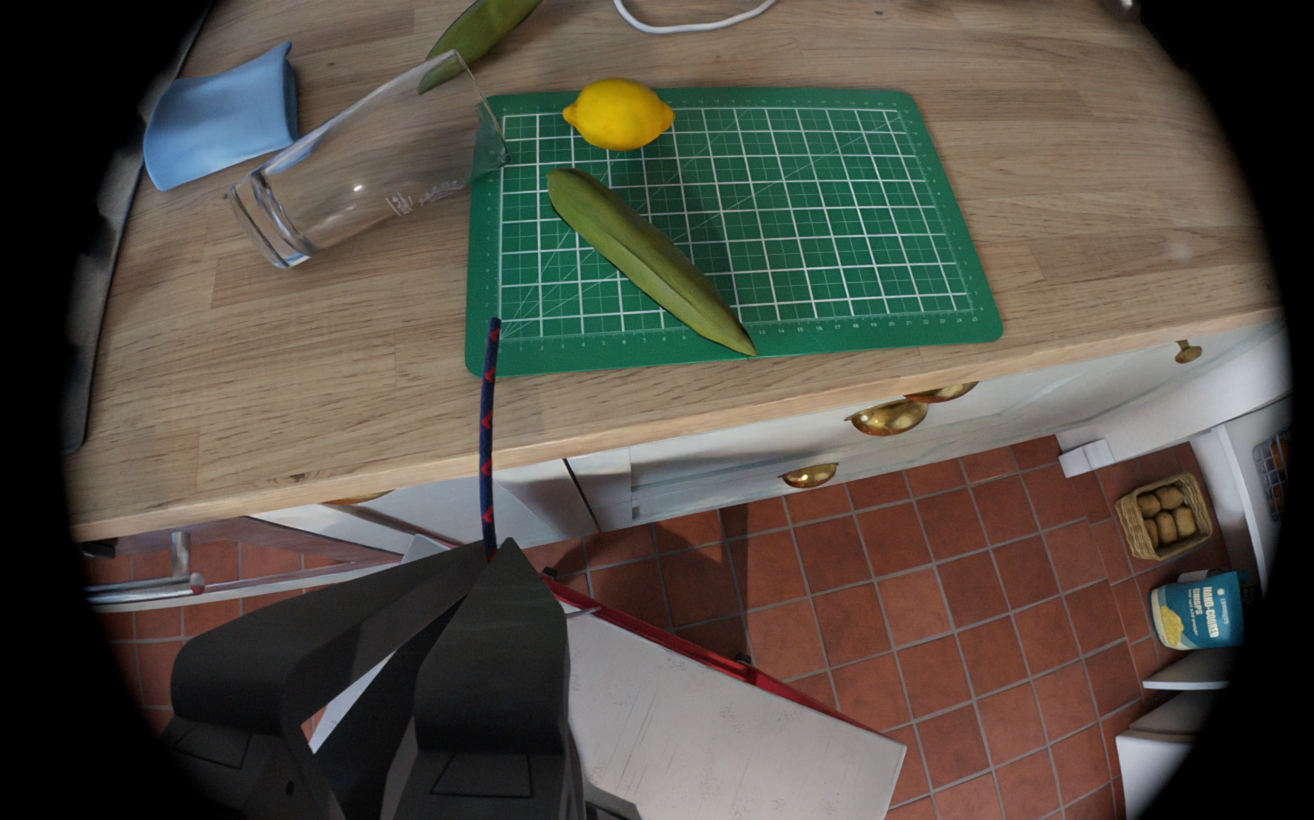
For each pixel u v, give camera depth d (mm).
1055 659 1149
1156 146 453
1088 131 446
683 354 333
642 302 344
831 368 341
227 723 62
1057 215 404
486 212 359
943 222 386
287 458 296
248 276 334
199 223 346
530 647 74
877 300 357
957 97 442
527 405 318
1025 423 912
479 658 70
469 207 363
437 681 66
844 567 1193
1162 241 408
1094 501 1289
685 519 1205
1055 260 387
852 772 430
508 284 341
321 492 308
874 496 1255
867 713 1091
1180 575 1199
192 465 289
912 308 357
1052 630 1172
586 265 350
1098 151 438
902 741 1074
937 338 351
